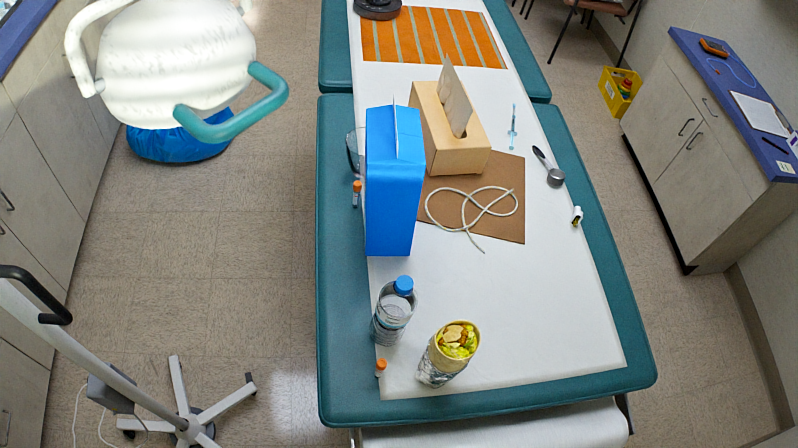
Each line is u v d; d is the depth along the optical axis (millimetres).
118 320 1491
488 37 1431
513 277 925
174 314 1543
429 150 1022
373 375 777
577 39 2988
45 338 551
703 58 1680
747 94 1584
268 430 1365
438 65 1303
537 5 3201
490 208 1015
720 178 1613
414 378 782
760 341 1684
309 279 1700
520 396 781
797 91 1469
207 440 1216
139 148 1831
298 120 2166
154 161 1924
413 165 695
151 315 1525
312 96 2276
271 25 2615
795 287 1511
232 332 1540
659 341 1708
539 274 936
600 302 913
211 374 1442
